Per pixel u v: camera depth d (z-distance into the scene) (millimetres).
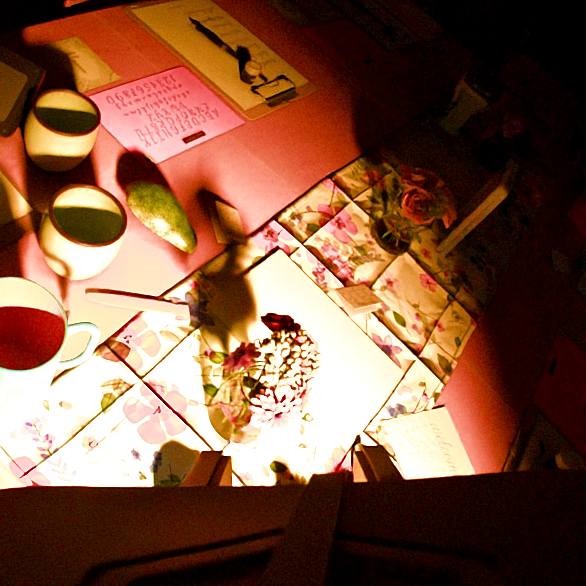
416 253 1059
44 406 596
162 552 57
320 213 990
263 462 687
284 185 989
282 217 939
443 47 1766
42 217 653
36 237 707
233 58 1130
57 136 706
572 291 1285
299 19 1383
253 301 808
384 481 80
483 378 961
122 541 60
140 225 797
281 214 942
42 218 651
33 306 556
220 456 148
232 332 765
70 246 633
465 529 60
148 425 645
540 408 991
